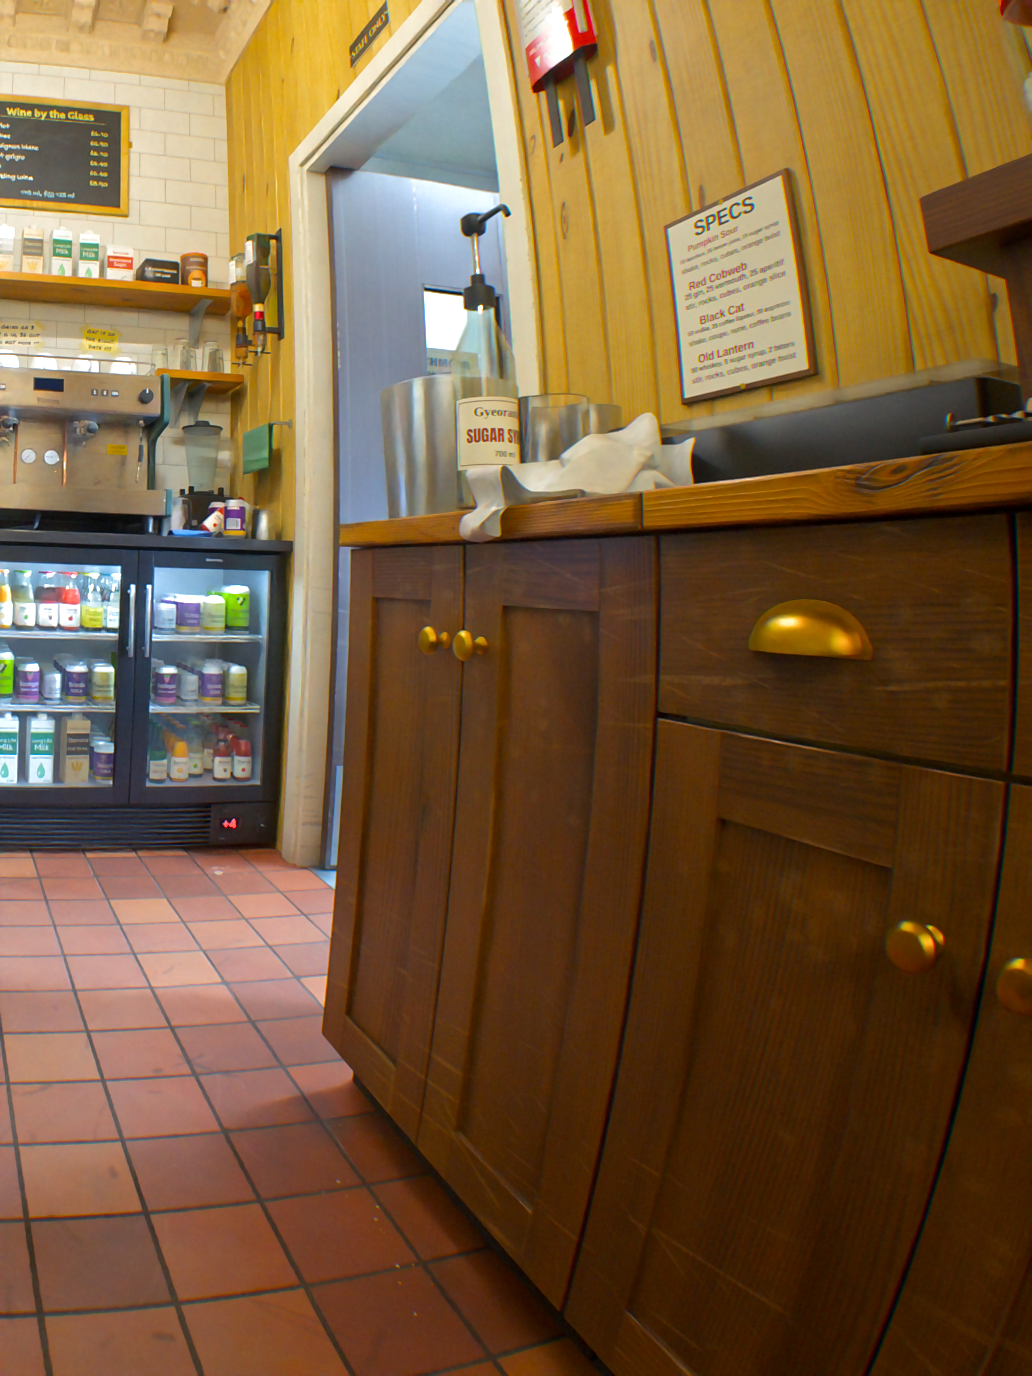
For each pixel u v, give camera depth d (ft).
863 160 2.336
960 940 1.088
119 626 7.625
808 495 1.538
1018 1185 0.817
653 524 2.024
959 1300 0.827
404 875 3.283
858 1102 1.205
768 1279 1.273
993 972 1.005
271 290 8.585
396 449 3.628
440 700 3.128
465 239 7.615
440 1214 2.706
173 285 9.177
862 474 1.401
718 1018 1.655
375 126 6.758
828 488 1.486
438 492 3.431
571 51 3.784
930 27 1.986
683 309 3.266
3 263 9.251
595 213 3.882
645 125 3.464
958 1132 0.971
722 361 3.049
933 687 1.245
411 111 6.448
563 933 2.293
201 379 9.121
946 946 1.114
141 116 10.075
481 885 2.719
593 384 3.908
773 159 2.747
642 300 3.555
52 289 9.277
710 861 1.764
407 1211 2.750
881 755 1.387
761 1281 1.289
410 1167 3.029
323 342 7.554
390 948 3.309
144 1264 2.564
